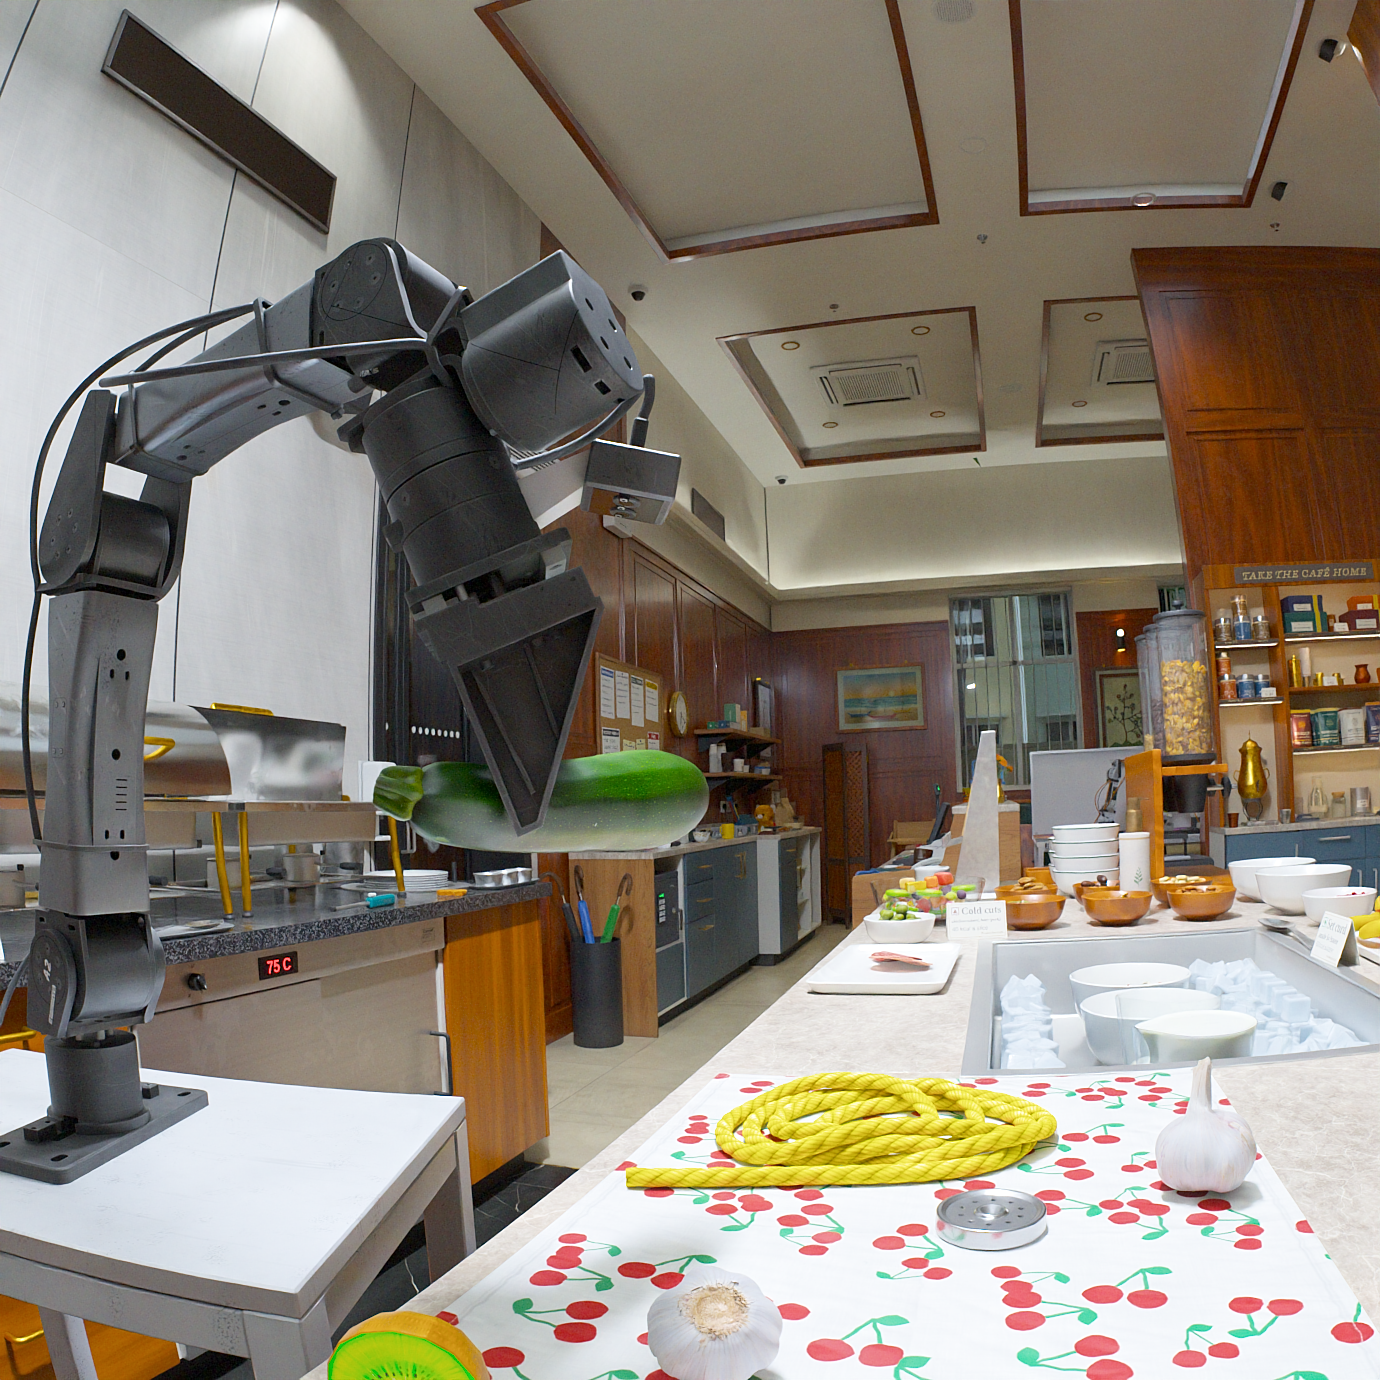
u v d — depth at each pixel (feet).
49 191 6.246
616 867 15.463
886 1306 1.216
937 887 5.731
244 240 8.718
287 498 9.576
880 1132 1.775
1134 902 4.737
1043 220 15.382
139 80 6.961
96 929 1.685
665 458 1.443
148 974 1.754
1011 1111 1.968
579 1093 11.977
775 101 13.204
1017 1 9.921
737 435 26.750
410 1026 7.416
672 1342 0.996
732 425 25.990
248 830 6.526
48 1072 1.657
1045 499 28.487
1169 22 10.324
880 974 3.927
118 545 1.716
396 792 1.233
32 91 5.838
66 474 1.706
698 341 20.853
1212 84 11.484
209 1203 1.450
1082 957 4.490
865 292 18.532
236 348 1.545
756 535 29.934
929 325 20.930
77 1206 1.339
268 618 9.277
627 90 12.901
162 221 7.579
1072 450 27.371
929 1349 1.082
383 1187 1.613
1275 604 14.080
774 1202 1.650
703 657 23.776
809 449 29.358
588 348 1.273
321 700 10.062
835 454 29.184
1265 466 15.022
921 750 29.204
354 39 10.220
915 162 14.696
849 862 28.379
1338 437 14.559
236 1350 1.173
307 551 9.896
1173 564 26.742
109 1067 1.680
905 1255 1.383
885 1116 2.116
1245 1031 2.325
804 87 12.832
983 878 6.631
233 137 8.345
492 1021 8.516
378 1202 1.563
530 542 1.304
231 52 8.134
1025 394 23.422
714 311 19.435
